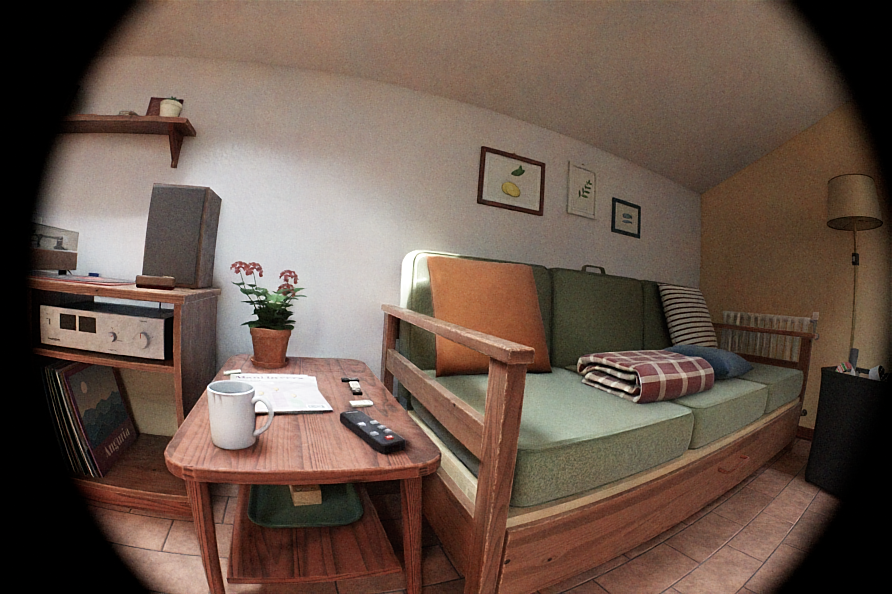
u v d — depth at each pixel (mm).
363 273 1373
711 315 2189
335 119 1301
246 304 1195
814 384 1460
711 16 1005
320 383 913
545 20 1123
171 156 1017
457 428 731
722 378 1149
